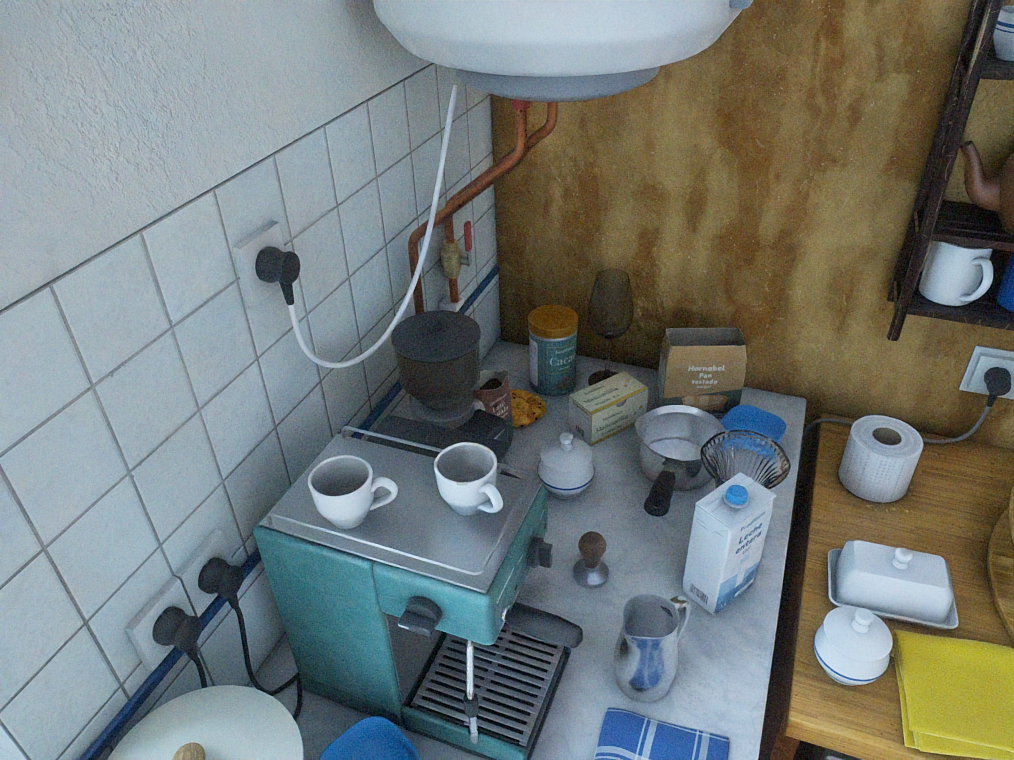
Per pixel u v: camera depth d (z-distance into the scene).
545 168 1.376
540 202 1.418
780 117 1.185
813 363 1.398
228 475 0.863
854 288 1.293
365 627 0.821
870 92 1.120
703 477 1.236
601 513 1.214
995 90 1.061
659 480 1.148
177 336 0.747
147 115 0.666
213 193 0.755
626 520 1.200
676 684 0.971
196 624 0.792
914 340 1.305
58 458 0.644
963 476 1.292
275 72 0.810
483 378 1.286
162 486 0.768
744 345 1.311
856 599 1.074
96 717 0.741
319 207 0.927
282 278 0.820
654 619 0.957
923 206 1.161
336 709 0.956
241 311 0.829
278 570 0.821
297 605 0.849
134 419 0.716
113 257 0.657
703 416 1.294
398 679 0.872
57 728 0.698
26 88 0.558
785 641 1.228
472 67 0.802
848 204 1.220
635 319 1.484
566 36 0.736
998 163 1.110
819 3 1.081
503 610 0.753
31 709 0.666
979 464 1.315
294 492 0.834
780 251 1.304
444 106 1.181
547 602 1.079
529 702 0.936
